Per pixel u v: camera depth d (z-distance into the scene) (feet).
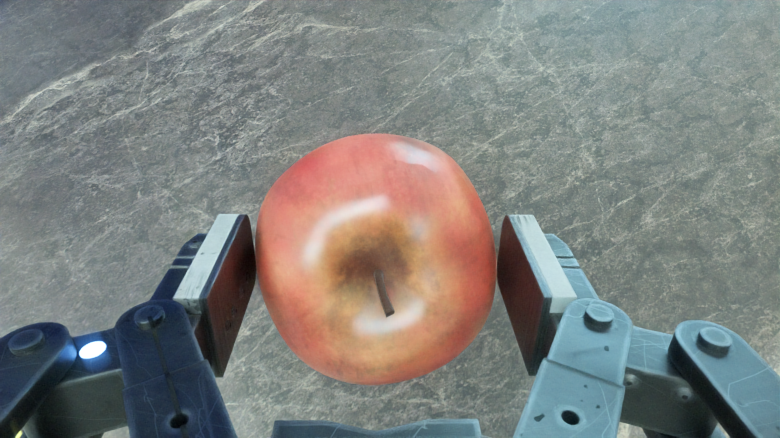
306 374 0.808
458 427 0.253
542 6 1.153
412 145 0.430
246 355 0.826
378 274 0.410
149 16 1.196
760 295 0.833
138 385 0.246
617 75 1.053
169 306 0.319
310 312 0.401
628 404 0.316
